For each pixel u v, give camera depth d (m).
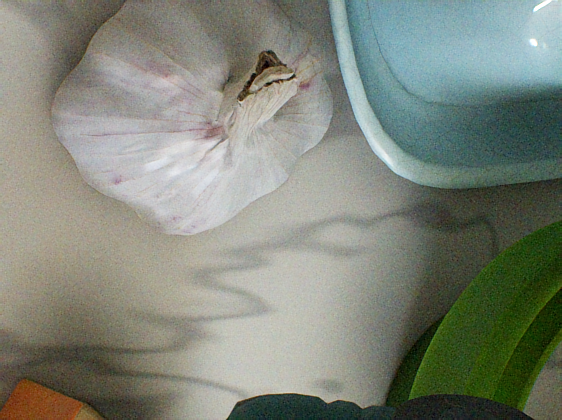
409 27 0.304
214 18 0.261
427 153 0.318
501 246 0.345
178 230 0.275
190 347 0.304
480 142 0.328
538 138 0.337
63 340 0.289
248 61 0.261
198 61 0.258
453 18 0.289
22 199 0.285
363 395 0.325
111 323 0.295
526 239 0.291
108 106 0.258
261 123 0.254
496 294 0.275
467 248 0.340
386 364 0.328
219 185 0.263
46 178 0.288
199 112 0.258
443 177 0.317
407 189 0.331
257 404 0.115
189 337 0.303
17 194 0.285
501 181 0.325
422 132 0.322
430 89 0.314
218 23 0.261
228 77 0.260
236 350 0.309
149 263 0.299
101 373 0.293
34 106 0.286
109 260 0.294
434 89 0.313
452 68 0.299
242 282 0.310
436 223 0.335
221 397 0.307
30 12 0.286
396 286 0.330
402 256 0.331
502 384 0.273
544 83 0.288
